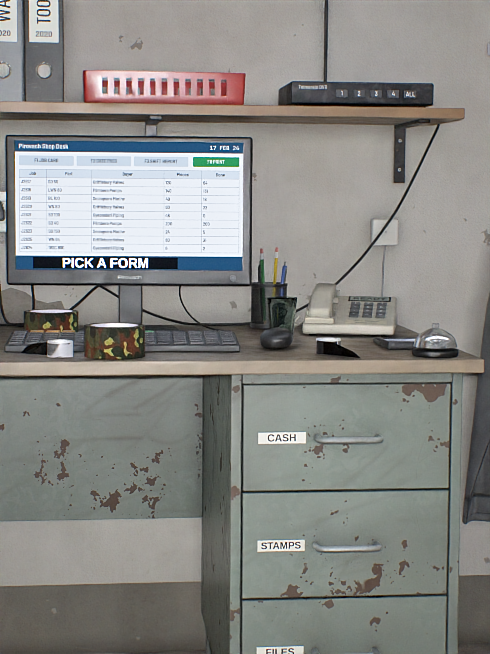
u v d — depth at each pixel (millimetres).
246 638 2513
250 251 2919
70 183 2889
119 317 2954
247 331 2981
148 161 2892
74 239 2899
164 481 3089
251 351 2585
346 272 3138
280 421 2485
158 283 2916
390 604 2537
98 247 2903
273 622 2516
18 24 2792
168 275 2915
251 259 2923
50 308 3102
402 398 2506
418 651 2550
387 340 2667
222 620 2640
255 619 2511
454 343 2515
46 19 2797
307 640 2525
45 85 2808
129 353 2444
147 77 2827
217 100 2848
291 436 2489
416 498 2525
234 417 2475
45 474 3059
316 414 2491
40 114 2853
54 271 2905
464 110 2894
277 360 2446
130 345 2443
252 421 2479
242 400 2486
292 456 2493
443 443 2522
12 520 3060
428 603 2545
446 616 2561
